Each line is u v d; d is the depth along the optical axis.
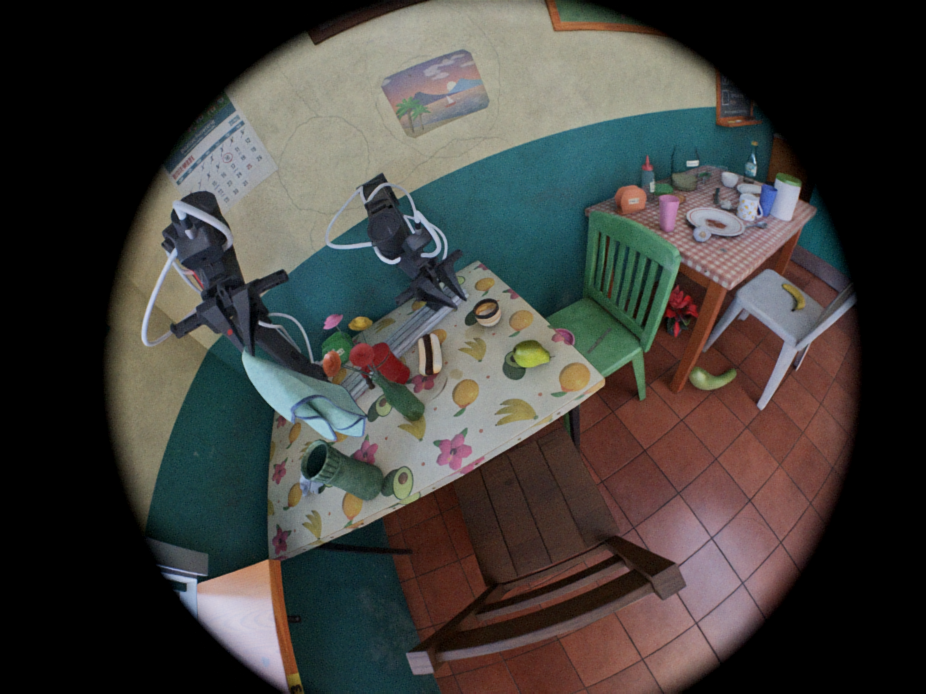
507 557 0.641
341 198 0.665
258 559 0.527
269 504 0.638
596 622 0.721
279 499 0.638
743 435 0.895
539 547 0.631
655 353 1.311
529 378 0.611
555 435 0.812
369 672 0.535
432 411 0.647
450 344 0.765
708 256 0.634
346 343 0.862
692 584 0.667
